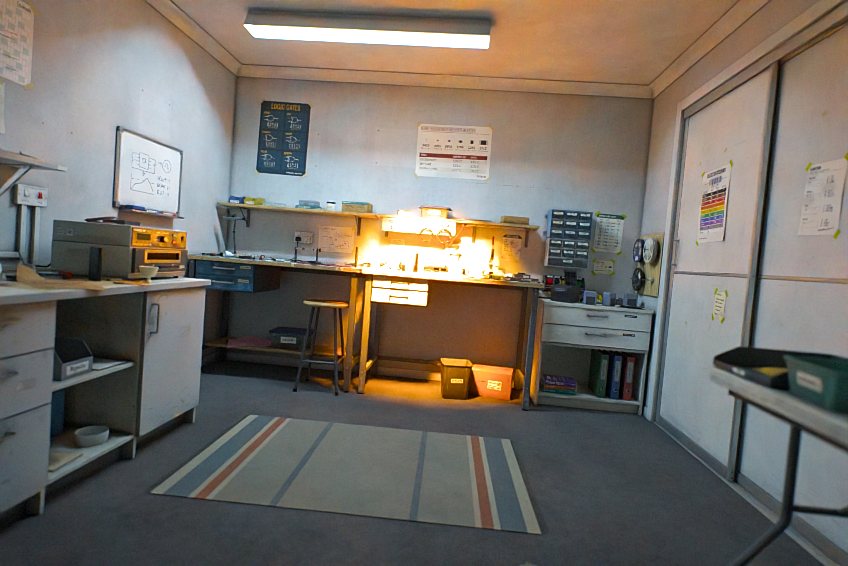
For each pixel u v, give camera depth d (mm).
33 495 1615
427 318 3836
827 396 971
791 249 2075
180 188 3221
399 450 2385
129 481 1885
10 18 1976
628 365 3331
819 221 1923
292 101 3858
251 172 3904
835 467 1746
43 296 1514
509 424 2917
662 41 2901
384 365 3876
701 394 2647
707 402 2579
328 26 2841
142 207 2777
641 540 1756
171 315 2241
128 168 2719
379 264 3851
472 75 3665
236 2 2840
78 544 1482
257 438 2394
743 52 2469
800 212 2038
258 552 1513
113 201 2637
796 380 1070
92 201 2491
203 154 3494
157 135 2964
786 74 2205
